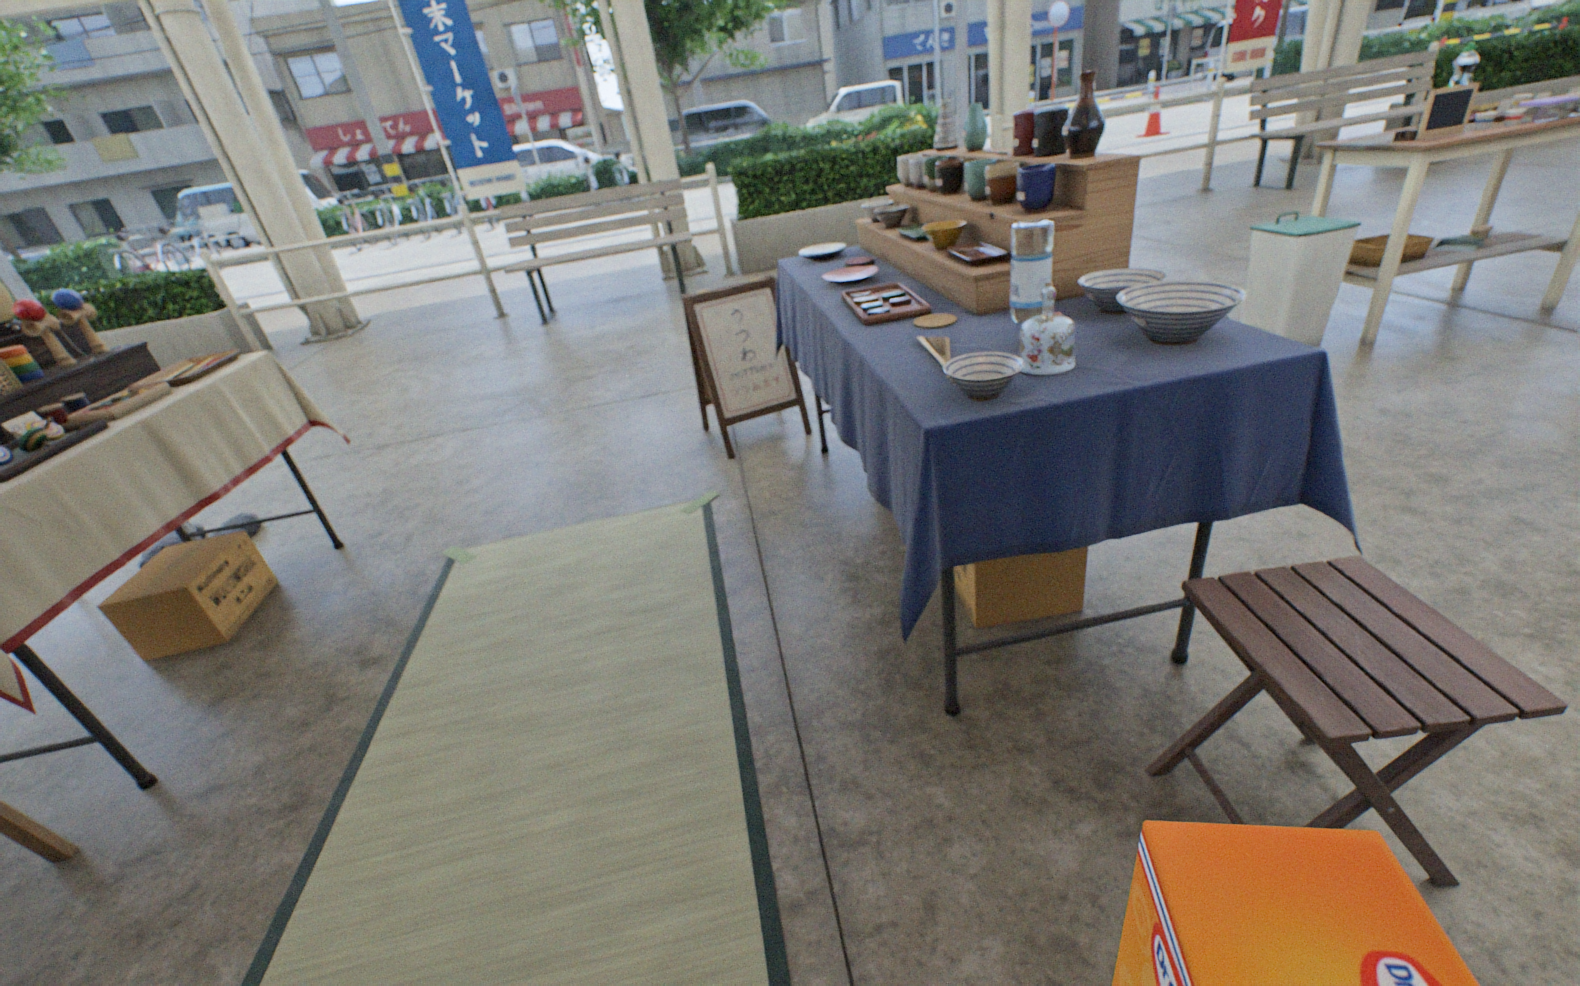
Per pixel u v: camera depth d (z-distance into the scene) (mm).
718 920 1089
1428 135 2358
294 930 1178
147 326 5216
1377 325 2641
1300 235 2478
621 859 1206
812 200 5620
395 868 1255
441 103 4925
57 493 1397
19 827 1325
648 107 5443
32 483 1358
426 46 4759
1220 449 1033
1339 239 2498
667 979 1024
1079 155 1366
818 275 1960
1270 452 1048
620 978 1034
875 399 1198
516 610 1922
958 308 1461
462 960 1091
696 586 1897
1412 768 874
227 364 2062
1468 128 2473
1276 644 911
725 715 1465
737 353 2537
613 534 2216
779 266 2235
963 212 1625
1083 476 1019
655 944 1070
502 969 1070
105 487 1499
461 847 1273
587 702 1561
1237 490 1065
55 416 1658
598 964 1056
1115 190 1313
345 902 1210
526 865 1222
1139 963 206
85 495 1454
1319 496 1072
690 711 1490
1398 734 784
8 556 1276
